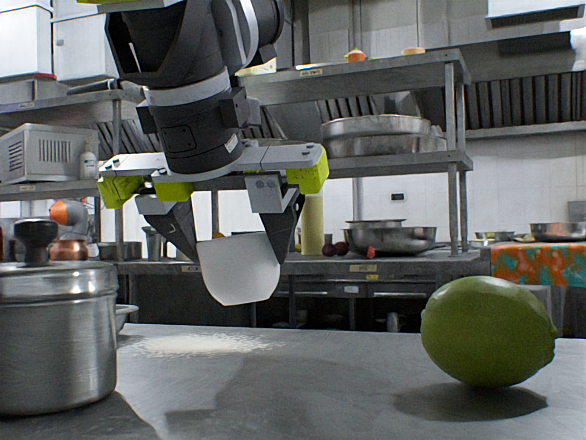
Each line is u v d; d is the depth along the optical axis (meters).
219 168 0.425
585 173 5.073
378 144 2.336
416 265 2.043
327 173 0.444
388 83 2.576
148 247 2.541
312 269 2.176
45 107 2.852
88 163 2.913
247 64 0.445
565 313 5.120
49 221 0.349
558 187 5.146
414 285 4.751
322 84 2.565
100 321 0.338
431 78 2.510
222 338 0.540
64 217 4.109
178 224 0.480
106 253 2.983
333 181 5.706
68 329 0.321
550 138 5.171
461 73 2.443
